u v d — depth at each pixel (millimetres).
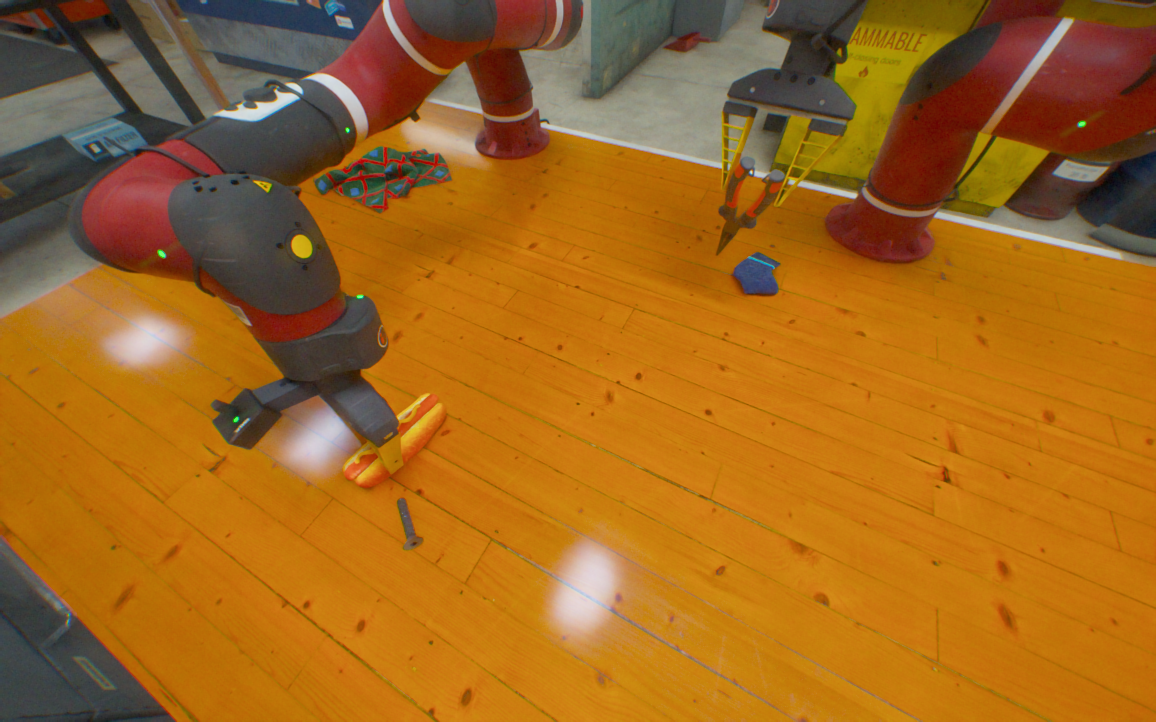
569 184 1016
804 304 751
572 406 625
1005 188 1947
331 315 379
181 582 484
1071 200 1983
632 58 3351
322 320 372
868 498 534
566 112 2935
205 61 3704
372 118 567
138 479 563
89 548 509
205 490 552
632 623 453
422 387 650
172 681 428
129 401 641
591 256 844
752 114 563
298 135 466
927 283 781
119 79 3455
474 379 658
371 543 508
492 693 418
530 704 413
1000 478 548
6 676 501
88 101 3173
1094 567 481
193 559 500
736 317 734
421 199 983
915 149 696
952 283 780
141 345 712
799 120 2118
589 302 762
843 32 471
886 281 786
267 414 389
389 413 439
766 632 447
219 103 885
